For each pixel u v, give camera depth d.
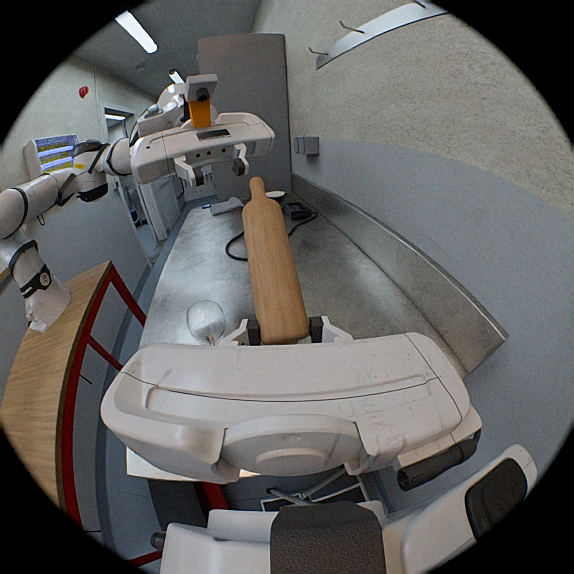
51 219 0.615
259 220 0.173
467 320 0.231
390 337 0.116
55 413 0.136
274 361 0.102
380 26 0.133
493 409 0.174
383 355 0.101
